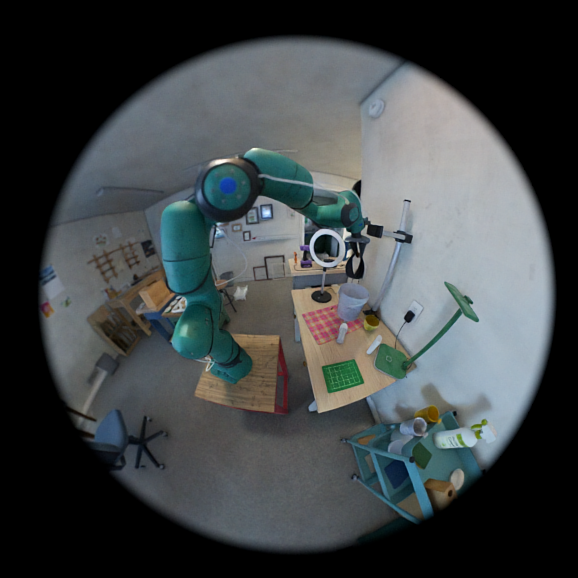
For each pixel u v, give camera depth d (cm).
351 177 175.4
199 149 56.0
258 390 39.0
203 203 10.9
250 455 42.8
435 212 25.5
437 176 17.1
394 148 26.8
